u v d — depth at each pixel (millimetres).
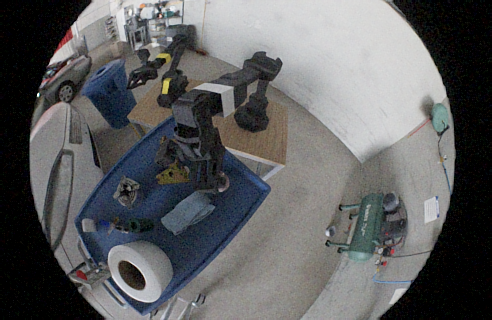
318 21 825
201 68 1909
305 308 615
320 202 1275
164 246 254
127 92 951
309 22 906
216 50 2043
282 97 1941
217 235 305
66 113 310
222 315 538
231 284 752
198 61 2019
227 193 363
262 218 1095
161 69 1754
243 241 970
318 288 767
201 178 223
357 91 1170
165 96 641
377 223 635
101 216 216
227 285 740
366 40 598
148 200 298
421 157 456
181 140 176
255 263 888
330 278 829
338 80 1274
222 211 338
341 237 1110
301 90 1777
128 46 2297
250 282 786
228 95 176
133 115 605
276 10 975
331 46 995
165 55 429
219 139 275
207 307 570
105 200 246
